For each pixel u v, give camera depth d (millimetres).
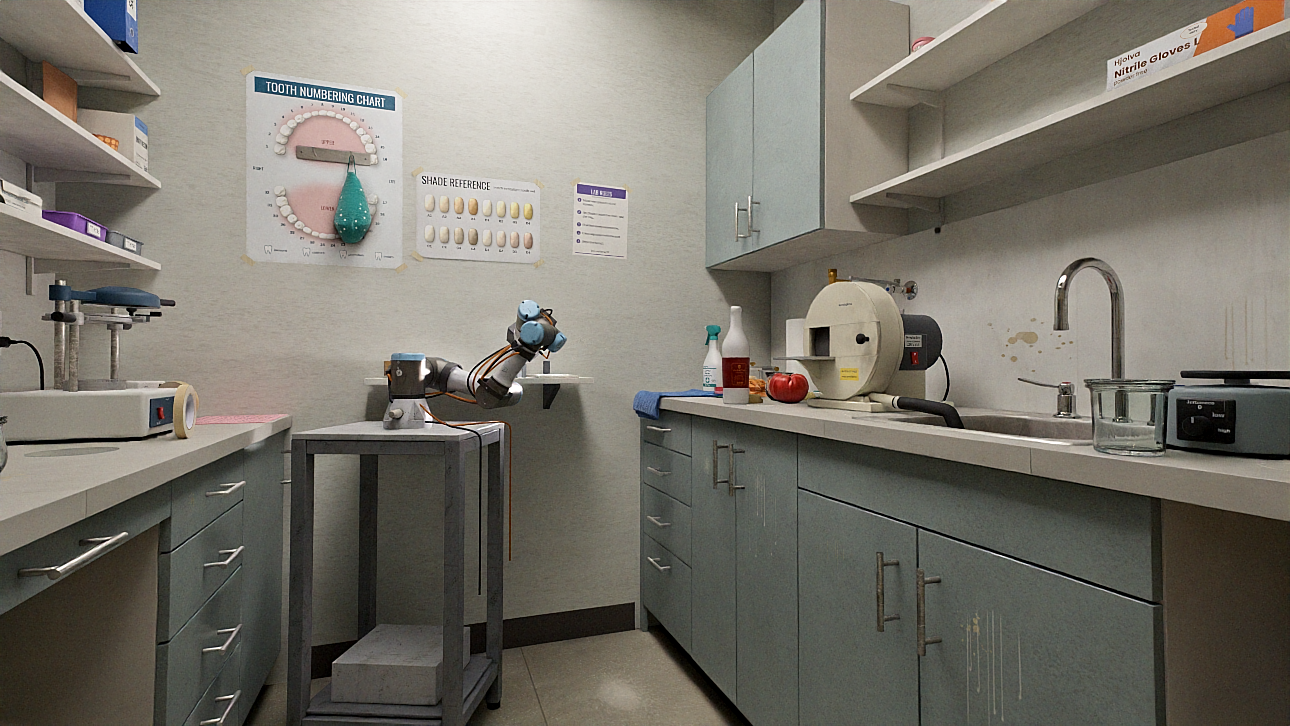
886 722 1138
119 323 1438
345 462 2089
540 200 2314
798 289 2440
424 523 2169
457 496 1539
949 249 1743
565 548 2333
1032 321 1507
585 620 2353
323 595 2064
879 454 1154
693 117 2524
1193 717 746
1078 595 809
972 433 1008
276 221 2028
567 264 2345
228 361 1982
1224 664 765
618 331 2410
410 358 1700
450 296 2204
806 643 1372
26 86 1720
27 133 1488
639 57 2449
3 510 695
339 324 2086
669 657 2183
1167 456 765
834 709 1280
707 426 1854
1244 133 1143
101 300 1493
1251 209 1122
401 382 1694
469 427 1722
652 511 2297
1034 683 866
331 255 2080
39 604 1074
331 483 2074
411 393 1700
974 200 1681
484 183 2245
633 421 2427
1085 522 800
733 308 1797
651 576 2304
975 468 955
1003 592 910
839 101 1825
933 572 1033
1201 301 1189
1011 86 1582
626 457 2416
